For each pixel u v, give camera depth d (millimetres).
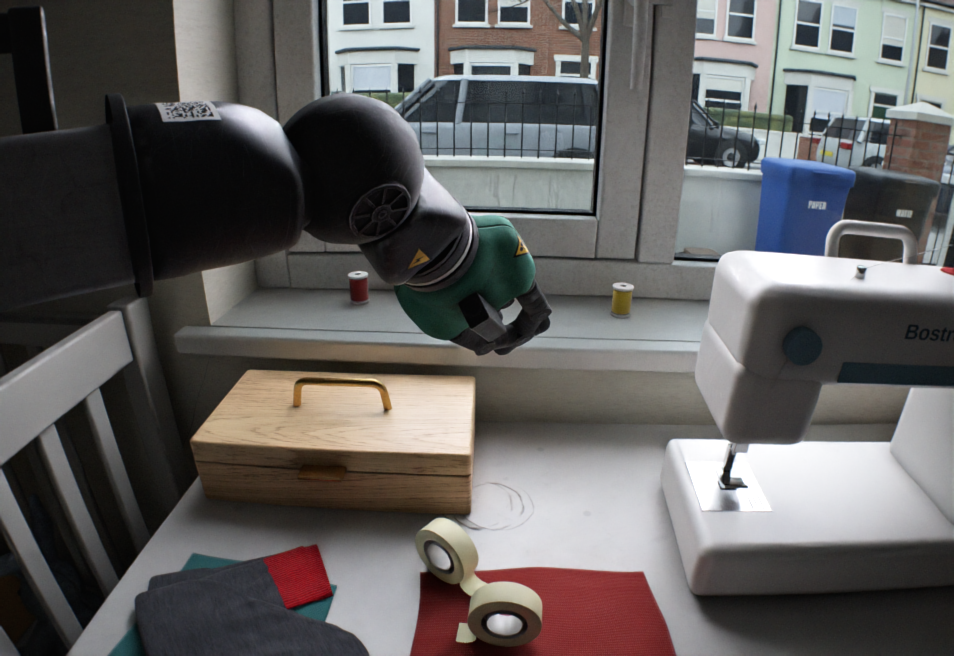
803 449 521
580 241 784
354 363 702
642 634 396
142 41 555
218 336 661
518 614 379
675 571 459
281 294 804
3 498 430
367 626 405
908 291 347
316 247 807
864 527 410
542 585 448
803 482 472
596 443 650
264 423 543
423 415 566
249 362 710
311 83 715
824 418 700
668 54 672
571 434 668
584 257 794
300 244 806
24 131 163
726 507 445
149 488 814
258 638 380
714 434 664
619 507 542
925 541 388
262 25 680
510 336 441
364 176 229
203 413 747
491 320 338
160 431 688
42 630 606
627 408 707
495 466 608
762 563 399
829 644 371
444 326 368
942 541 385
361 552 481
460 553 426
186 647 364
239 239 208
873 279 367
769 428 385
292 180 209
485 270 339
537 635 381
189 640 369
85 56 562
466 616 417
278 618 399
